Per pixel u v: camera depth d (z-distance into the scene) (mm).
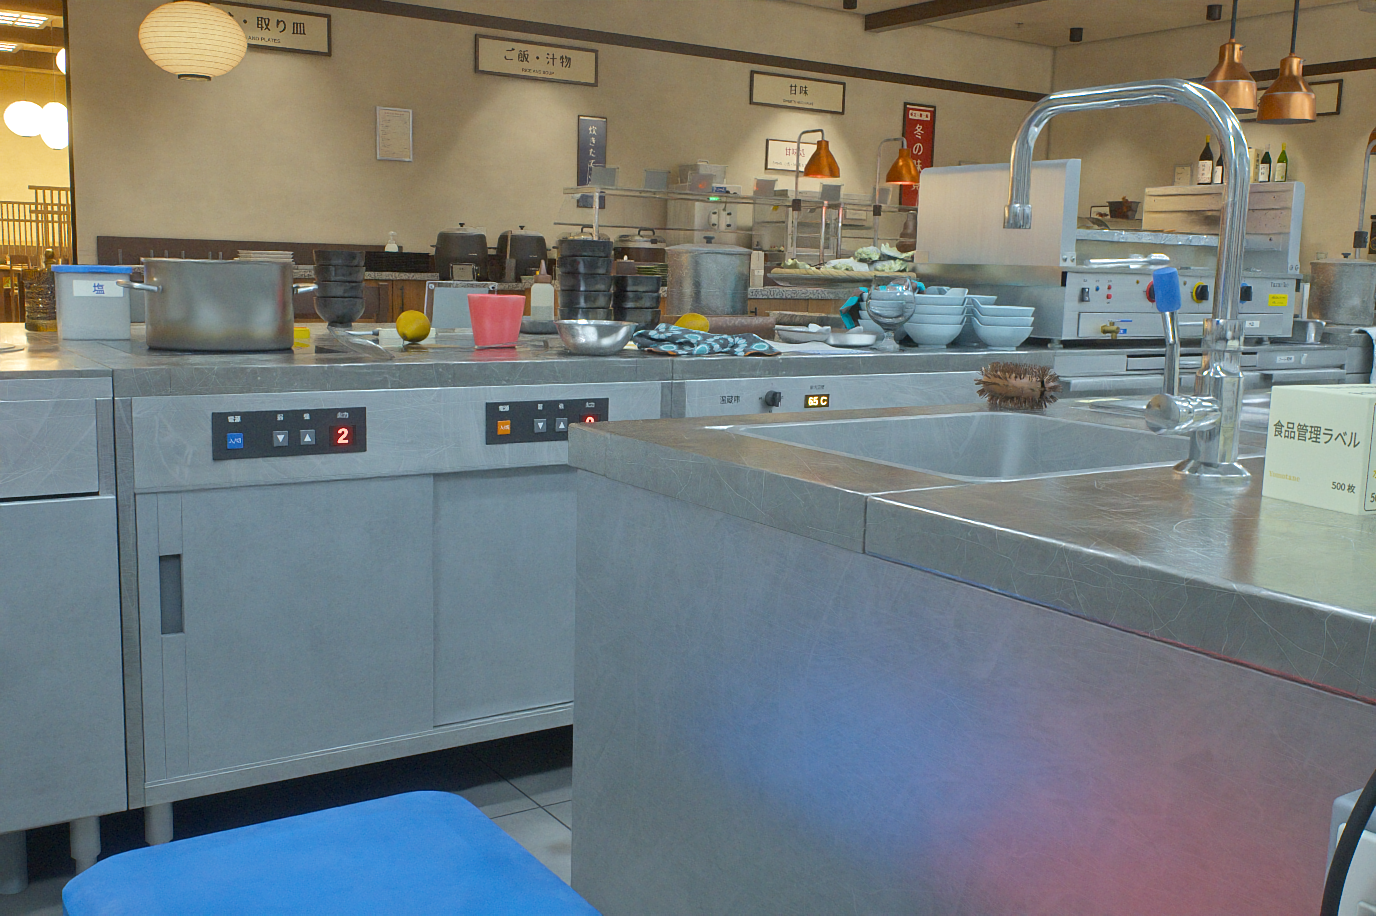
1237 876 641
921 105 10568
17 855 1921
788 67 9810
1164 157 10495
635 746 1119
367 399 2008
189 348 2136
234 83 7632
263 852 978
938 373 2674
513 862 979
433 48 8267
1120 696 694
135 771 1890
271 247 7856
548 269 8904
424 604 2113
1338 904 487
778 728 948
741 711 985
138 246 7443
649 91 9177
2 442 1736
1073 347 3020
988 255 3119
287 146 7849
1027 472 1353
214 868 951
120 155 7346
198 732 1938
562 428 2197
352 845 994
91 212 7304
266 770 1999
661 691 1079
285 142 7839
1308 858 610
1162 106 10484
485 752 2528
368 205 8173
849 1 9375
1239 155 931
